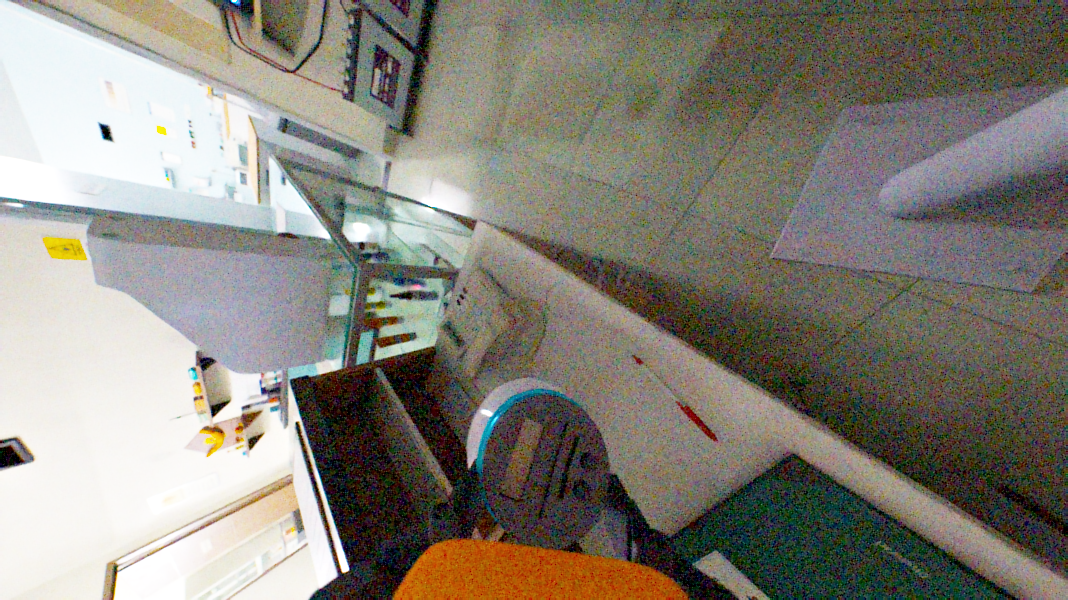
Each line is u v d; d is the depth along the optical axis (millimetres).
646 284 993
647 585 74
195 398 2107
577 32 1071
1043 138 343
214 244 372
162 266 336
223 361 449
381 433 561
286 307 473
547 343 447
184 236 358
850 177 649
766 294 778
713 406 300
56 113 3588
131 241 307
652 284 979
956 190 465
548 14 1146
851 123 640
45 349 1471
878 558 220
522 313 457
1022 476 549
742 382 281
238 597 2503
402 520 460
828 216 678
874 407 667
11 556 1911
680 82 863
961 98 546
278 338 495
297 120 1655
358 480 484
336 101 1740
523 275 467
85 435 1813
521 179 1333
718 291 852
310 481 364
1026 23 502
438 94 1707
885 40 604
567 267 532
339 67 1657
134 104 3955
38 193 1337
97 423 1822
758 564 273
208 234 386
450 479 557
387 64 1605
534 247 585
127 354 1726
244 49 1336
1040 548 440
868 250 642
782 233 737
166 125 4256
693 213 875
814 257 701
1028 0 499
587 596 68
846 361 690
